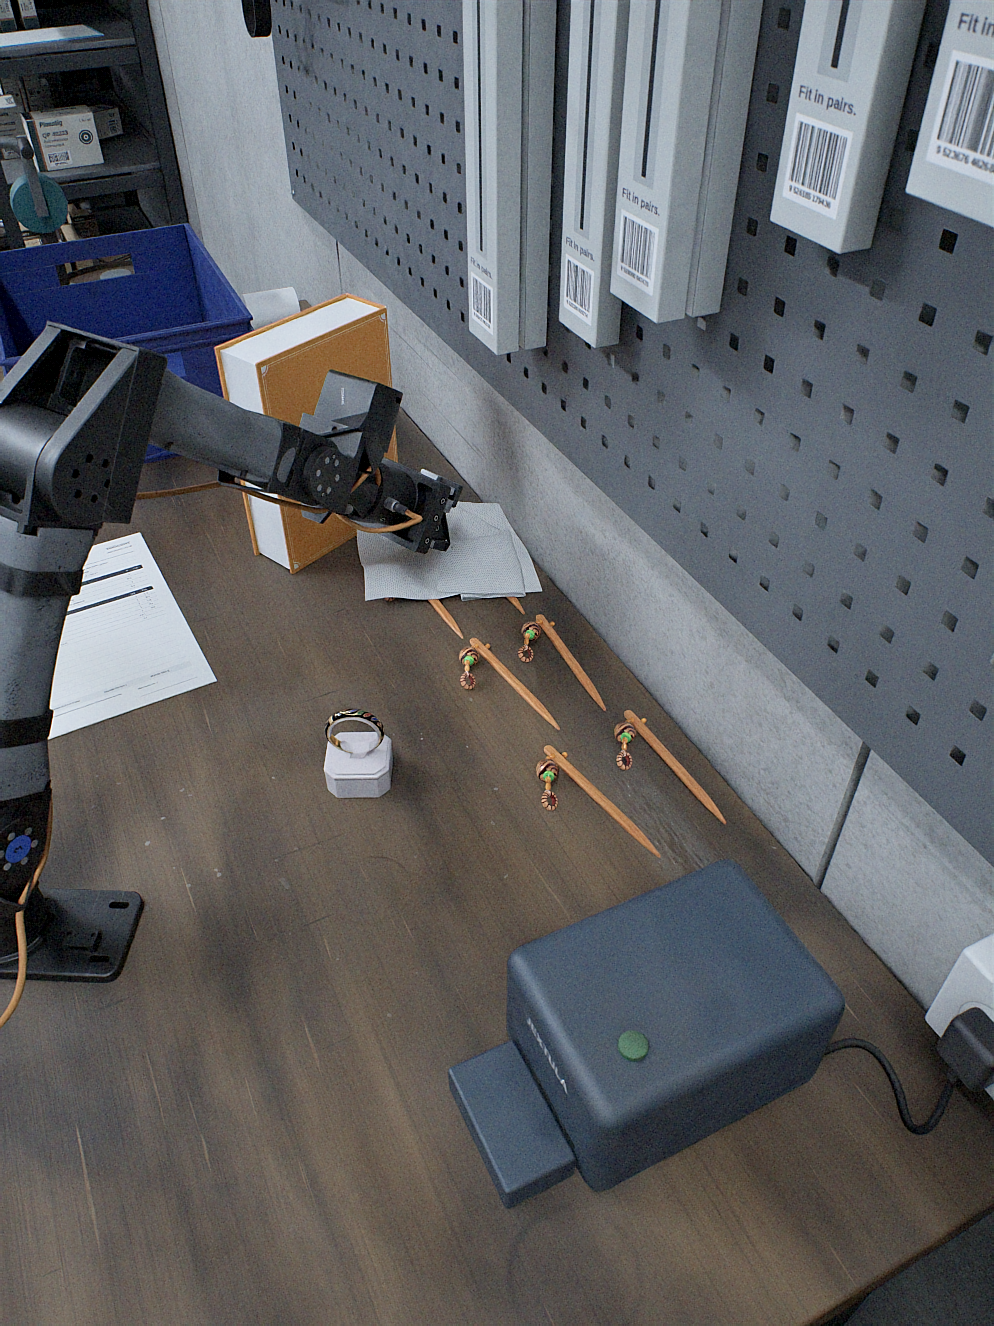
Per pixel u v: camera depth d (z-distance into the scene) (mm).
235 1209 613
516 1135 621
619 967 619
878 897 737
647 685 979
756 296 633
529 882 800
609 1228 606
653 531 841
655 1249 597
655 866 812
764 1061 595
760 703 806
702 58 546
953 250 512
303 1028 705
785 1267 589
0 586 626
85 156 2452
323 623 1044
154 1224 606
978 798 586
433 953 751
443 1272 587
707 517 760
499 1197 620
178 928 766
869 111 474
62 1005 716
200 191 2310
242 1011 714
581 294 774
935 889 675
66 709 944
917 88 478
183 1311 570
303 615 1054
